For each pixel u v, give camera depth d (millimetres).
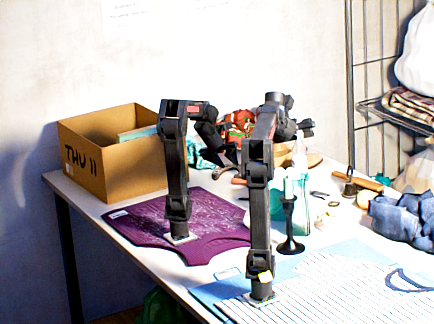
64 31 3990
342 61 4670
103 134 4116
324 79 4650
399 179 4693
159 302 3787
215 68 4362
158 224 3536
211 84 4375
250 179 2894
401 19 4762
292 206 3257
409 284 3033
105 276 4397
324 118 4714
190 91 4336
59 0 3944
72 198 3837
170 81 4277
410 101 4416
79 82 4082
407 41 4384
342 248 3285
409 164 4615
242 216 3545
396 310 2893
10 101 3966
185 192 3370
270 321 2883
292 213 3272
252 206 2918
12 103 3973
